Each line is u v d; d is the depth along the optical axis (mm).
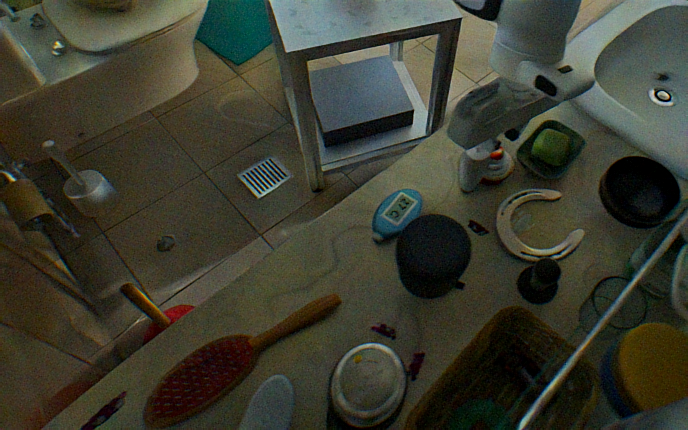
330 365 737
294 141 1912
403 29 1324
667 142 1040
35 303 1056
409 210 888
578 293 840
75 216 1646
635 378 379
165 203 1704
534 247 886
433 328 784
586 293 841
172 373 708
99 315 1466
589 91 1113
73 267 1545
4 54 1365
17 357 857
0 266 1022
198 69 2095
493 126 717
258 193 1756
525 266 862
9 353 843
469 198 937
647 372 382
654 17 1354
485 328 727
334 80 1824
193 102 1989
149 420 680
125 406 696
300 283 810
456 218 909
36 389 860
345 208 903
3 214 1284
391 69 1883
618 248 899
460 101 694
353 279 822
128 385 708
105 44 1593
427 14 1369
